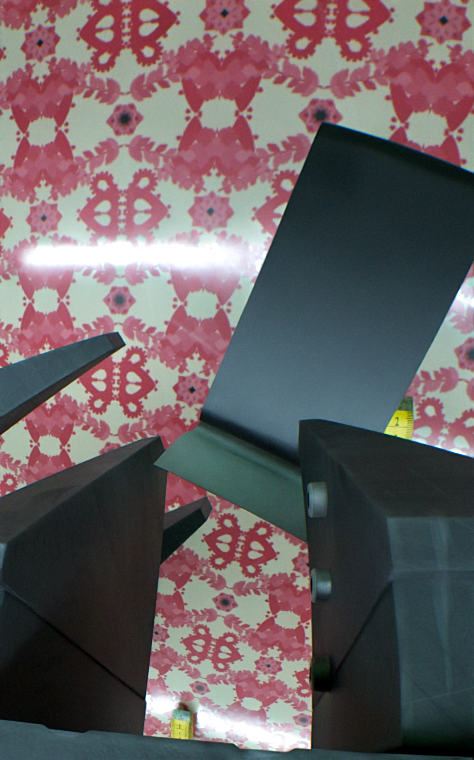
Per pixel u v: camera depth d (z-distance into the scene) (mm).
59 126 176
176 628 390
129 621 90
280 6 100
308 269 88
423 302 78
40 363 113
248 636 361
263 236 182
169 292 223
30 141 186
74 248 225
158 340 245
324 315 91
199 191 178
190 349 241
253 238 185
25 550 52
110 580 79
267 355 103
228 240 191
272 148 150
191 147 164
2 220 226
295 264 88
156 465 107
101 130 171
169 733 489
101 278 232
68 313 255
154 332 243
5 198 215
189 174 174
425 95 103
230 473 109
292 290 92
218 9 110
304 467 95
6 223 226
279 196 165
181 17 117
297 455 112
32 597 54
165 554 139
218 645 382
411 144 121
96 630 73
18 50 149
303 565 300
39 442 329
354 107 121
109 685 81
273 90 130
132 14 122
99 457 97
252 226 181
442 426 201
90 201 202
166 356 250
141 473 97
